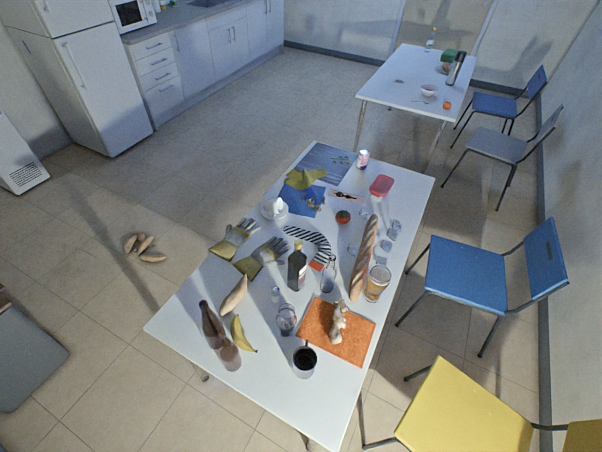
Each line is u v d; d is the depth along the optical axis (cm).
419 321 196.4
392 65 295.4
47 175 278.4
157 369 173.2
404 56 312.6
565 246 203.3
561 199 234.8
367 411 161.6
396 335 189.8
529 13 365.1
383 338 188.3
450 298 159.0
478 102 305.8
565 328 170.2
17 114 271.2
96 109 267.8
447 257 173.8
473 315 200.1
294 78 445.6
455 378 130.3
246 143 328.9
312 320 117.6
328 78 448.4
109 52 259.6
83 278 211.9
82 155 307.5
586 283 168.6
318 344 111.4
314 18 483.4
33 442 149.3
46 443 149.2
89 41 243.0
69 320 191.3
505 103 305.7
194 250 230.5
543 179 283.2
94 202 262.6
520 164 314.8
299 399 99.6
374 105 394.8
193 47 343.2
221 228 246.0
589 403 134.9
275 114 372.9
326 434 93.4
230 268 133.3
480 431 117.6
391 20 436.1
